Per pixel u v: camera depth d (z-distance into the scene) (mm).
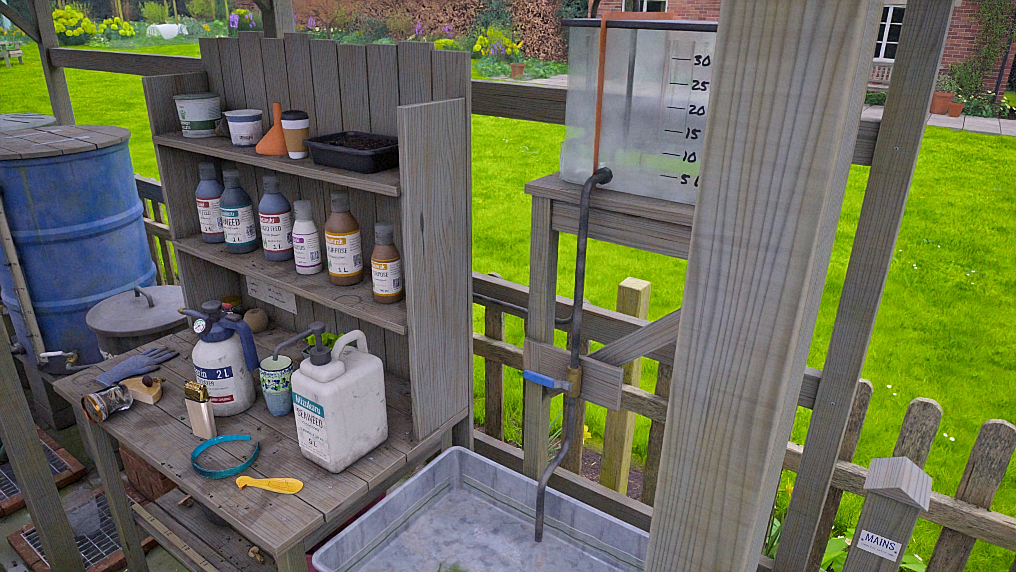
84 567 2017
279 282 1685
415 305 1436
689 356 435
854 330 1381
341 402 1396
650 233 1217
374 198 1676
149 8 24096
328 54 1603
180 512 2067
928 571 1639
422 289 1442
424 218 1389
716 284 407
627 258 5021
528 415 1542
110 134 2547
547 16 18958
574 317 1322
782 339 394
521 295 1915
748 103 361
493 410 2389
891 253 1292
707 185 390
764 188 371
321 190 1787
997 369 3562
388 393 1769
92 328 2178
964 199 6822
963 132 10899
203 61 1916
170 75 1834
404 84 1492
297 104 1731
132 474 2544
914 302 4370
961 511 1507
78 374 1827
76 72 14904
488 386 2363
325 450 1425
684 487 472
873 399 3296
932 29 1132
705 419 443
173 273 3536
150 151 8615
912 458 1572
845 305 1375
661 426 1981
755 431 424
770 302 391
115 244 2540
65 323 2504
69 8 19986
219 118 1822
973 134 10748
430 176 1372
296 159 1550
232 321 1583
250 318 2050
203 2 26244
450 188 1437
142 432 1585
